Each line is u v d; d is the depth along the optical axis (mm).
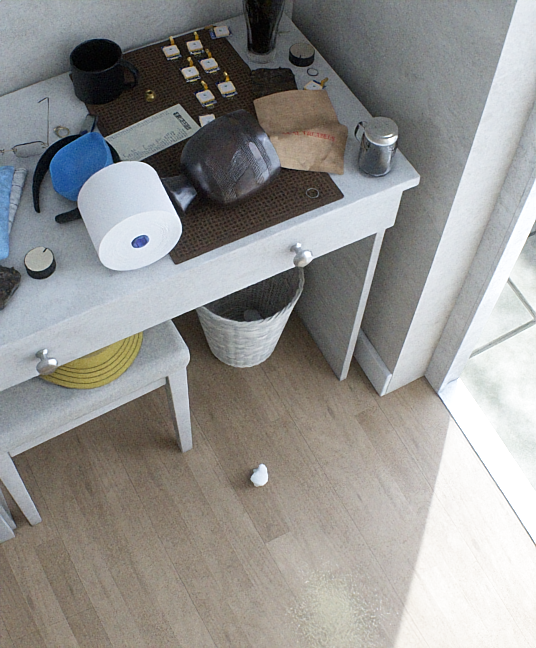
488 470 1903
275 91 1435
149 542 1796
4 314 1205
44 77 1471
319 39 1586
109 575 1753
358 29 1439
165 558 1779
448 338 1844
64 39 1424
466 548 1810
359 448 1927
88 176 1321
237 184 1230
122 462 1888
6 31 1345
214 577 1762
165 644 1681
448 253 1544
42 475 1862
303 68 1485
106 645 1673
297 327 2084
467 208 1437
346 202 1331
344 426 1954
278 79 1450
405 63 1350
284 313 1791
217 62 1482
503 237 1496
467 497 1872
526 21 1077
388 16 1333
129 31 1484
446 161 1363
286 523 1831
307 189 1335
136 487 1859
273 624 1713
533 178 1344
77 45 1450
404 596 1752
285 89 1439
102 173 1189
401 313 1749
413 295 1667
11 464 1527
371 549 1805
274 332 1876
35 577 1740
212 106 1424
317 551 1800
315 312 1977
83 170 1332
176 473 1881
